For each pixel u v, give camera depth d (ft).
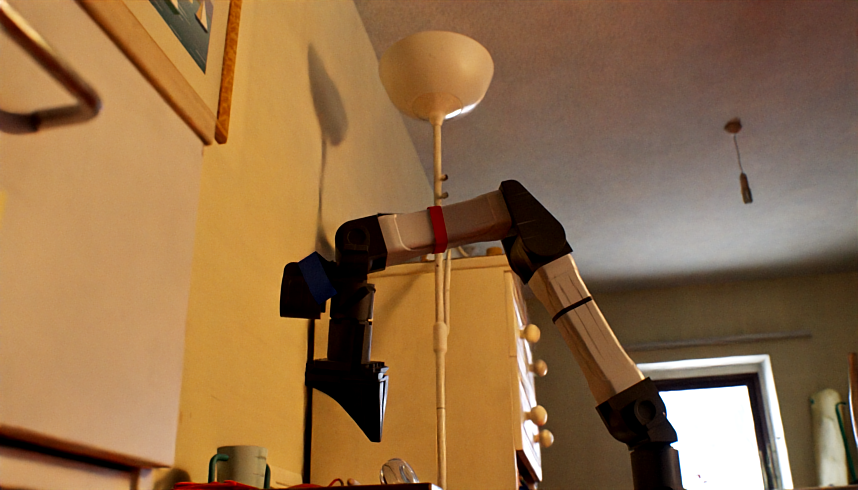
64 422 1.162
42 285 1.143
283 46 6.240
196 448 4.163
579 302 3.437
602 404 3.423
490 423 5.625
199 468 4.172
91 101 1.108
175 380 1.515
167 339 1.500
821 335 17.321
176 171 1.602
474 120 11.267
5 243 1.071
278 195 5.815
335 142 7.527
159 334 1.472
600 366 3.331
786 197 13.927
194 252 4.369
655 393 3.285
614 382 3.287
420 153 12.122
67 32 1.260
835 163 12.746
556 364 18.166
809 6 9.038
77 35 1.288
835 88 10.668
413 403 5.782
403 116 11.116
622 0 8.908
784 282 17.927
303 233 6.313
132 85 1.455
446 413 5.710
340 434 5.790
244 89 5.333
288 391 5.630
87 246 1.267
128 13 1.448
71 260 1.220
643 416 3.220
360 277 3.414
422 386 5.819
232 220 4.934
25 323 1.097
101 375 1.271
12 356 1.063
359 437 5.756
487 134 11.642
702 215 14.572
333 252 7.111
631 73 10.265
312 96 6.911
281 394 5.486
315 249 6.588
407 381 5.854
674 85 10.545
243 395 4.842
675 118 11.340
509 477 5.457
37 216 1.146
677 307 18.162
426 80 6.372
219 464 3.823
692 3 8.973
